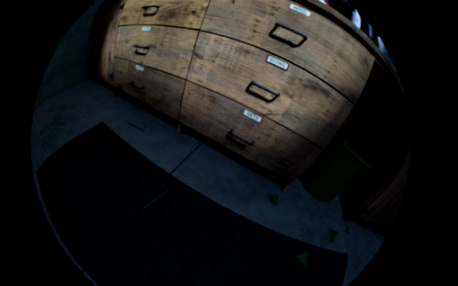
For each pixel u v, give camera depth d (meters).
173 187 0.569
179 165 0.674
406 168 0.261
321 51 0.357
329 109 0.444
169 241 0.397
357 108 0.780
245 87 0.543
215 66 0.544
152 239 0.379
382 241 0.436
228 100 0.599
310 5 0.281
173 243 0.395
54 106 0.583
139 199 0.473
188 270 0.337
